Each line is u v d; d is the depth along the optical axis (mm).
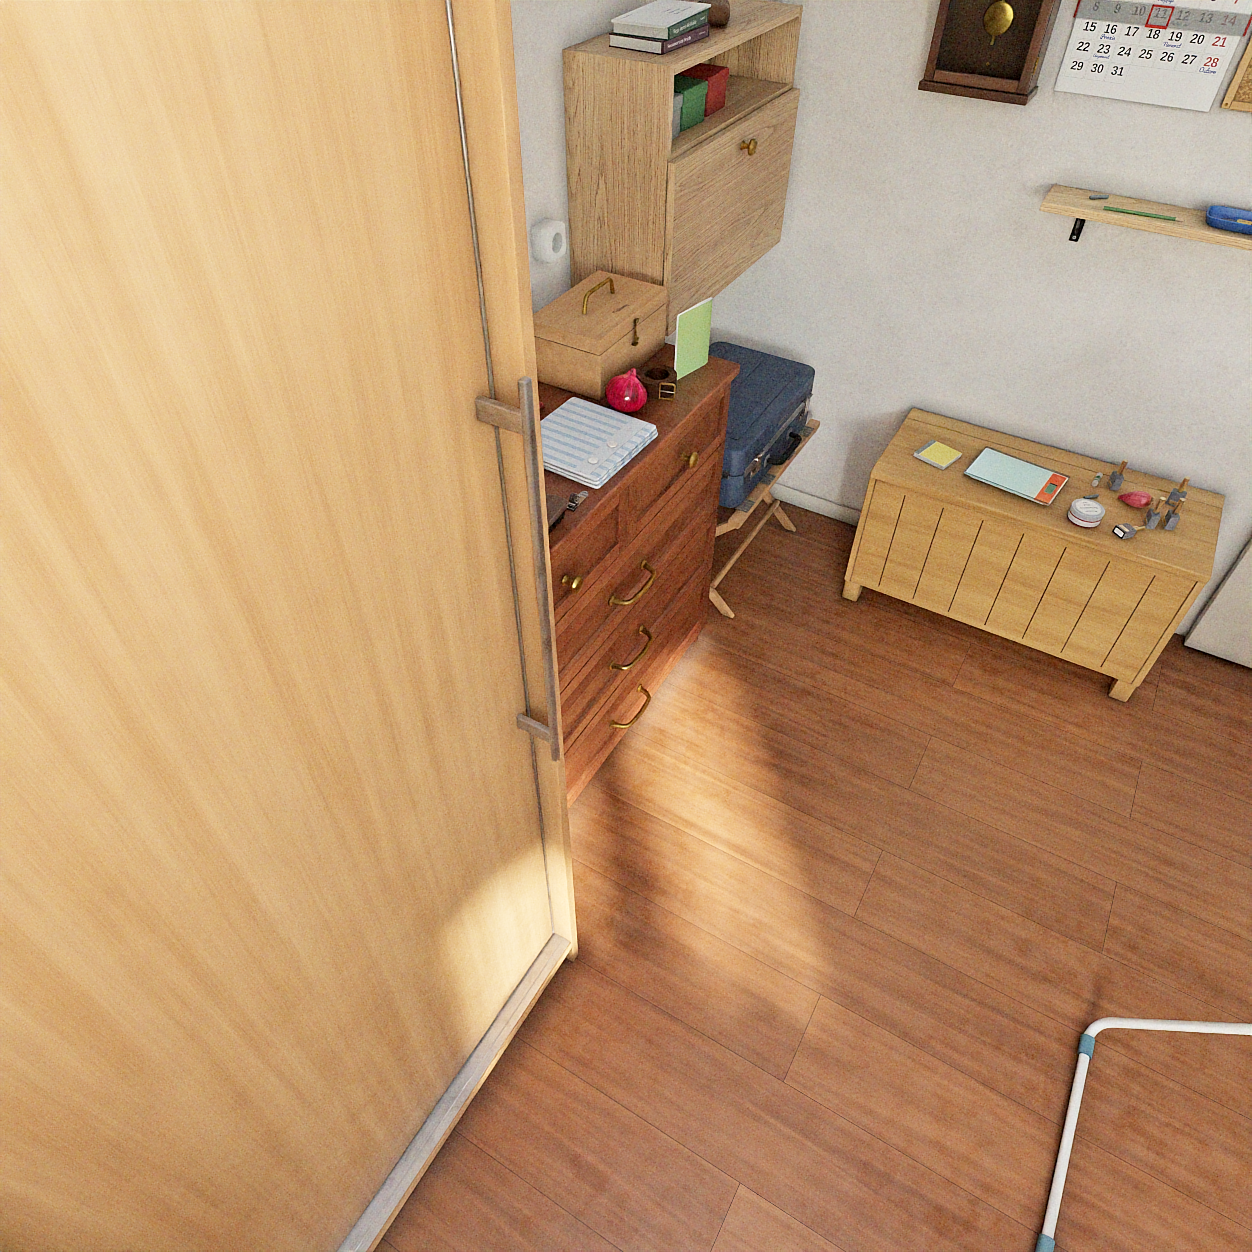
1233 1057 1670
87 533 554
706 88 1797
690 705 2277
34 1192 732
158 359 552
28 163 449
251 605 699
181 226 533
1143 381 2115
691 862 1956
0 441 488
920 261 2210
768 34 2013
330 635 799
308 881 916
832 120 2114
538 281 1871
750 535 2624
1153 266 1959
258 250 585
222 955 835
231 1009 880
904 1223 1479
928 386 2402
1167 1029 1587
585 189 1815
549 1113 1594
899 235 2198
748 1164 1539
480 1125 1580
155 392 558
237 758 751
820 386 2573
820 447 2703
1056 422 2283
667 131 1651
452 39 661
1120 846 1991
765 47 2033
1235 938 1838
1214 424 2093
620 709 2029
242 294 587
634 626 1909
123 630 603
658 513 1778
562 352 1700
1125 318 2051
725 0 1808
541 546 952
